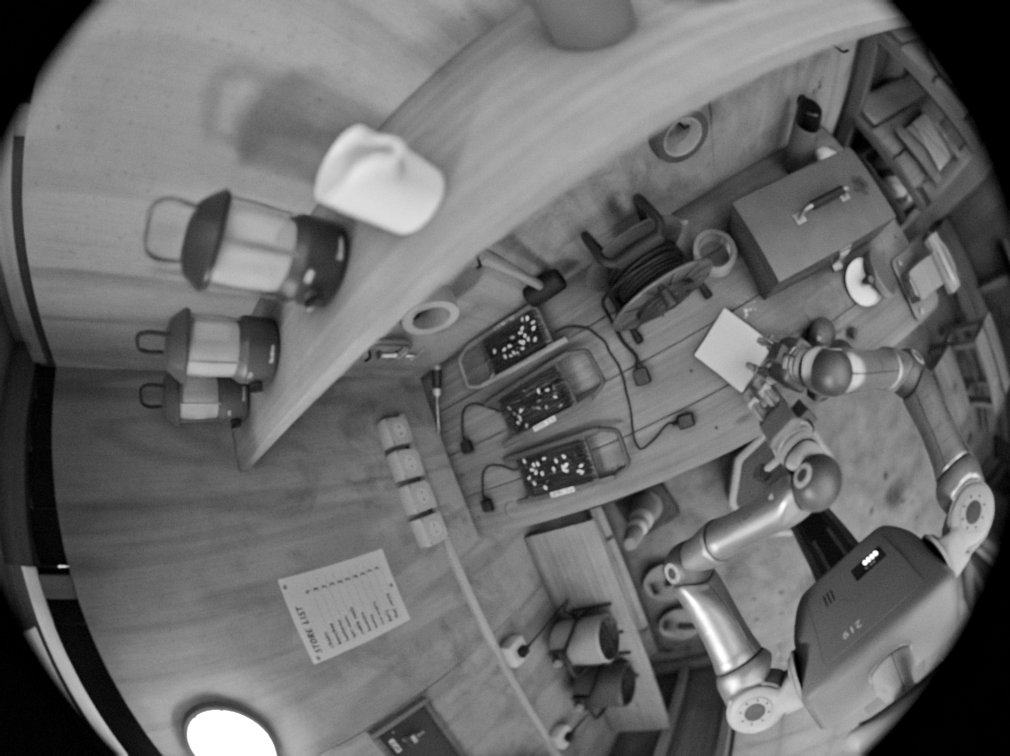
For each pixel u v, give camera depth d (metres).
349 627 0.569
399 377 1.127
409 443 0.969
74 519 0.206
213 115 0.198
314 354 0.354
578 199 0.597
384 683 0.528
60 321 0.217
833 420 1.009
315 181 0.355
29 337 0.168
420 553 0.841
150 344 0.420
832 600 0.246
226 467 0.553
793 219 0.447
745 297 0.645
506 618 0.923
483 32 0.243
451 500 1.037
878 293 0.407
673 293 0.575
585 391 0.874
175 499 0.425
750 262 0.598
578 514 1.622
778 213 0.466
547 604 1.101
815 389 0.346
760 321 0.624
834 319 0.507
